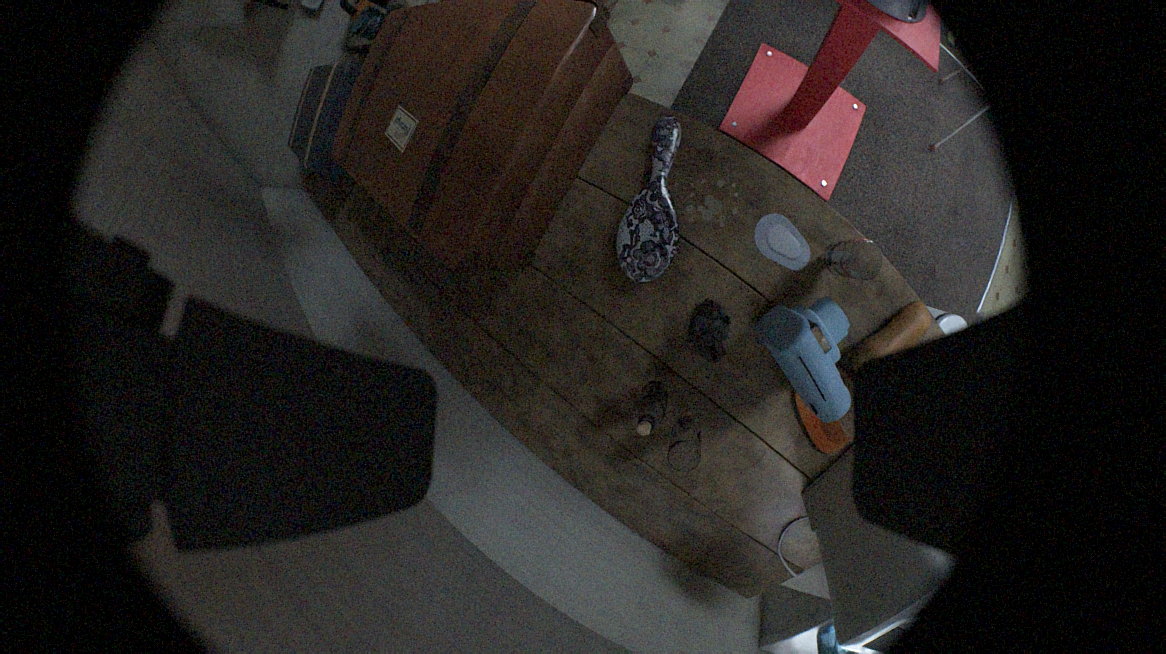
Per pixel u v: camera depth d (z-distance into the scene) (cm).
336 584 10.9
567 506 42.6
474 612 17.6
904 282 18.0
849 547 12.7
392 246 60.9
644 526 40.6
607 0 93.9
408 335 60.5
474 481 39.6
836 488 20.7
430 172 31.1
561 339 43.2
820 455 25.6
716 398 33.2
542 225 39.3
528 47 22.8
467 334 52.5
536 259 43.2
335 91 45.4
